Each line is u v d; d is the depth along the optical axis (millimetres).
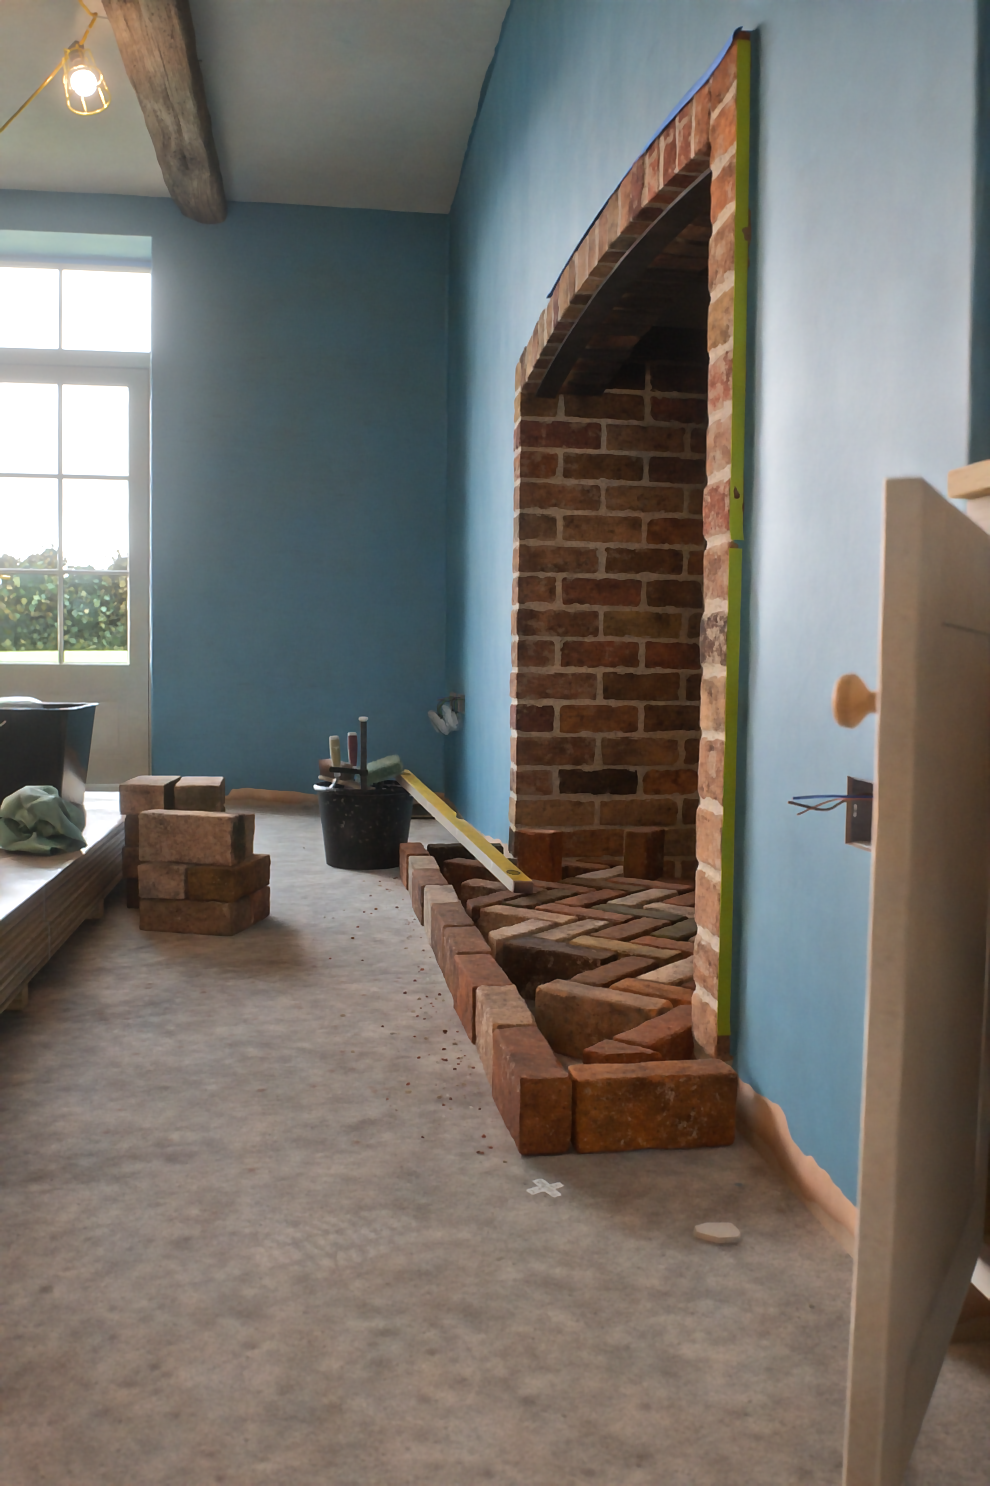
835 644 1352
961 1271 924
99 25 3746
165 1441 967
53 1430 977
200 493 5305
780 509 1514
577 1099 1566
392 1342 1123
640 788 3472
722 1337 1136
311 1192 1447
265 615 5384
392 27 3764
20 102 4275
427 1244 1319
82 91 3609
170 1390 1038
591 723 3434
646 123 2129
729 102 1622
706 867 1741
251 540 5352
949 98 1093
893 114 1203
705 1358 1101
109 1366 1072
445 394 5434
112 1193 1431
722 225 1651
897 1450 707
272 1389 1044
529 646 3393
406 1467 942
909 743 629
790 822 1481
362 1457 953
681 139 1842
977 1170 979
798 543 1457
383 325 5373
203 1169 1507
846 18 1308
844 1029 1324
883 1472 669
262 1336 1128
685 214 2070
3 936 2038
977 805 875
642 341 3367
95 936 2786
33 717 3249
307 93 4219
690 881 3009
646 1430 993
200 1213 1384
